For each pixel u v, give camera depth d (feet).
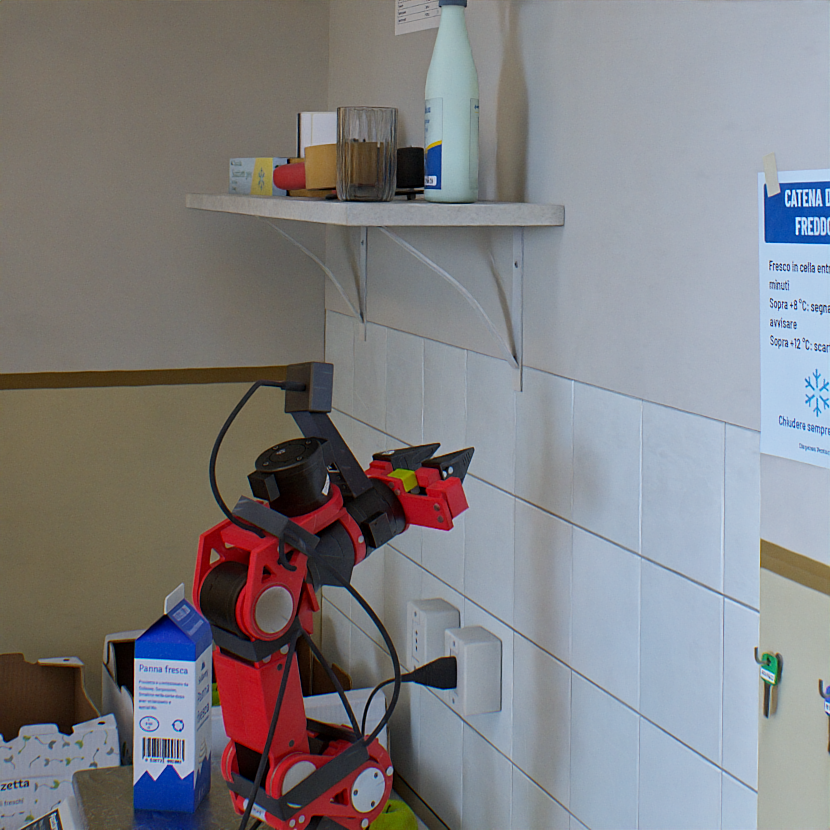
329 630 7.687
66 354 7.442
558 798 5.197
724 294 4.357
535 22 5.644
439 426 6.377
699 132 4.526
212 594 4.032
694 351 4.497
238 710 4.060
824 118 3.944
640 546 4.756
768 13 4.208
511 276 5.752
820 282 3.923
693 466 4.471
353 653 7.318
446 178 5.300
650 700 4.638
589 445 5.100
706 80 4.501
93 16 7.610
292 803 3.981
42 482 7.353
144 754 5.442
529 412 5.555
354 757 4.120
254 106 7.892
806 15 4.039
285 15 7.988
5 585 7.250
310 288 7.936
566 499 5.244
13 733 6.802
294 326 7.889
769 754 4.030
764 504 4.117
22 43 7.469
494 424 5.846
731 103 4.367
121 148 7.617
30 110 7.461
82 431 7.444
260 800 4.029
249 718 4.026
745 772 4.133
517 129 5.756
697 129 4.537
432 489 4.265
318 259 7.259
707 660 4.345
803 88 4.038
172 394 7.625
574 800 5.080
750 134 4.268
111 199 7.581
